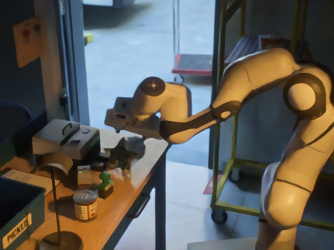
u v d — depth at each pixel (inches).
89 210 64.21
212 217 118.50
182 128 57.21
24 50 76.53
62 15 135.16
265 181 58.90
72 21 138.09
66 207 67.77
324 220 120.15
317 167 54.20
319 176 126.66
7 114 146.75
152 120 62.53
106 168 76.47
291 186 54.49
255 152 134.33
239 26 121.51
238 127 132.86
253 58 53.88
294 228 59.56
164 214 89.73
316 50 118.02
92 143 76.98
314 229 117.19
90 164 75.84
